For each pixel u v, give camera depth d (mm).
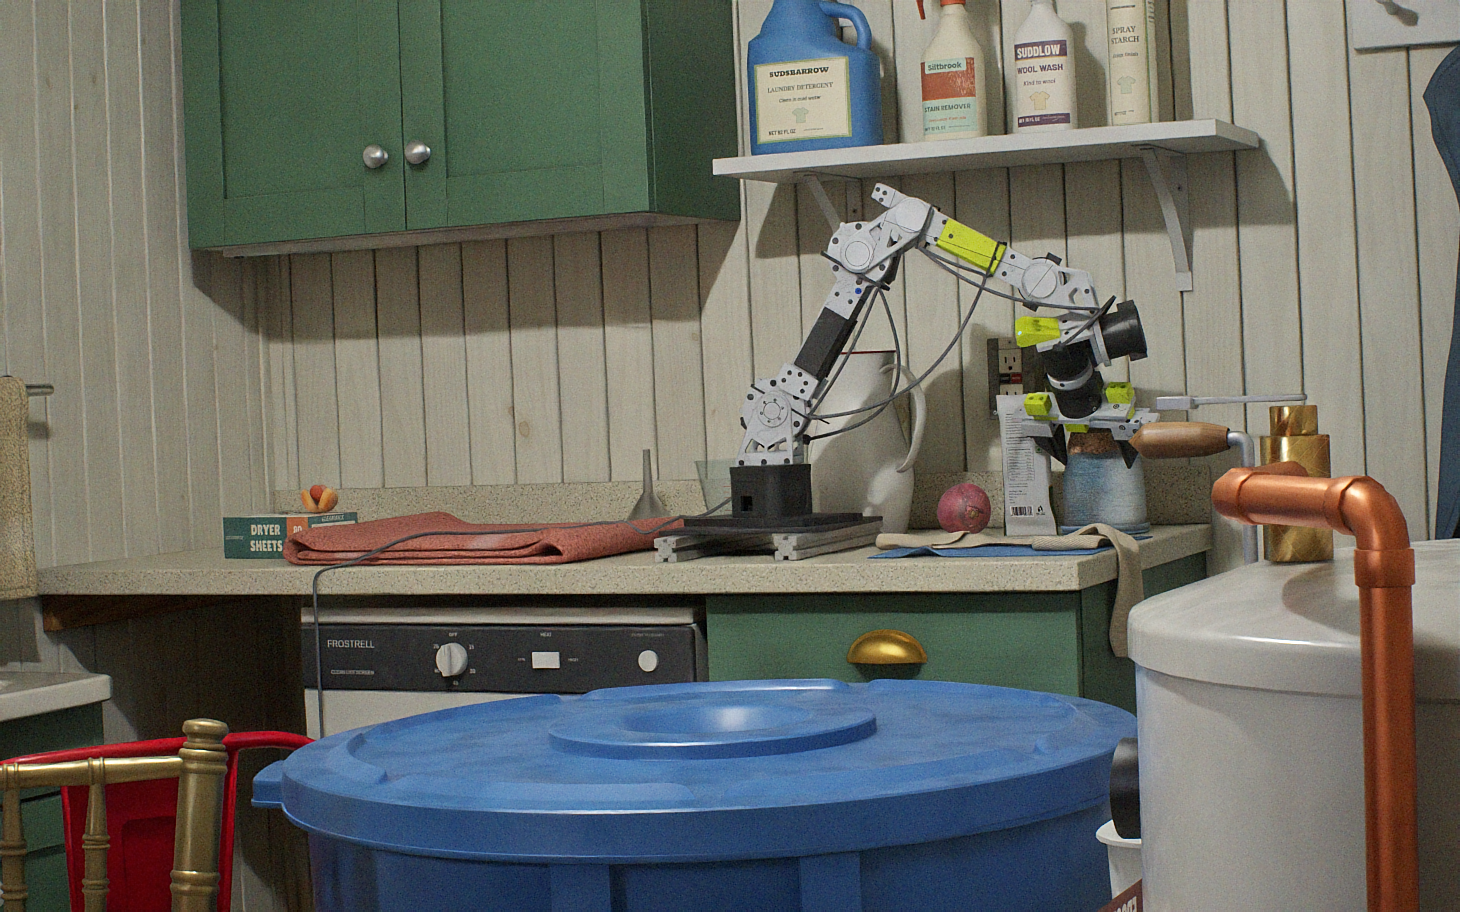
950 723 2034
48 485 3603
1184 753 1001
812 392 3233
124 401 3769
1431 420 3334
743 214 3751
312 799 1846
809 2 3530
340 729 3363
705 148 3645
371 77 3661
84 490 3676
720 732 1939
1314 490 911
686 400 3799
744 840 1681
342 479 4064
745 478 3255
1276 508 941
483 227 3645
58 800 2938
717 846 1680
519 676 3239
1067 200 3539
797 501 3258
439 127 3614
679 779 1806
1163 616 1033
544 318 3897
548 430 3900
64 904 2950
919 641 3006
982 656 2973
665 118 3529
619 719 2052
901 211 3197
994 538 3200
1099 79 3513
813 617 3063
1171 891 1020
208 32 3782
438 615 3292
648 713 2085
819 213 3698
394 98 3645
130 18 3804
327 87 3703
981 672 2974
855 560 3052
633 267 3829
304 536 3403
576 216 3526
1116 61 3345
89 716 3025
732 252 3759
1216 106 3444
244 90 3767
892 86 3644
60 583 3515
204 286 3961
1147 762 1050
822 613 3058
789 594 3088
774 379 3247
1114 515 3288
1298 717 936
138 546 3788
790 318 3723
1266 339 3426
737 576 3070
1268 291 3423
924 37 3620
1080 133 3277
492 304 3935
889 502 3449
